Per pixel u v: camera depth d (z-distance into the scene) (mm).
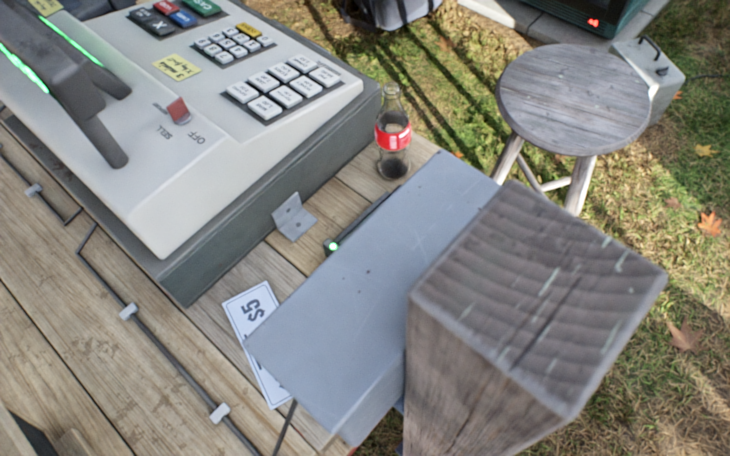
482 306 235
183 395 640
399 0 1953
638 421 1270
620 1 1722
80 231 782
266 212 707
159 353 671
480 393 269
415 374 347
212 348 669
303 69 709
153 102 615
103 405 641
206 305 702
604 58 1106
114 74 627
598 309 230
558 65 1106
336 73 727
